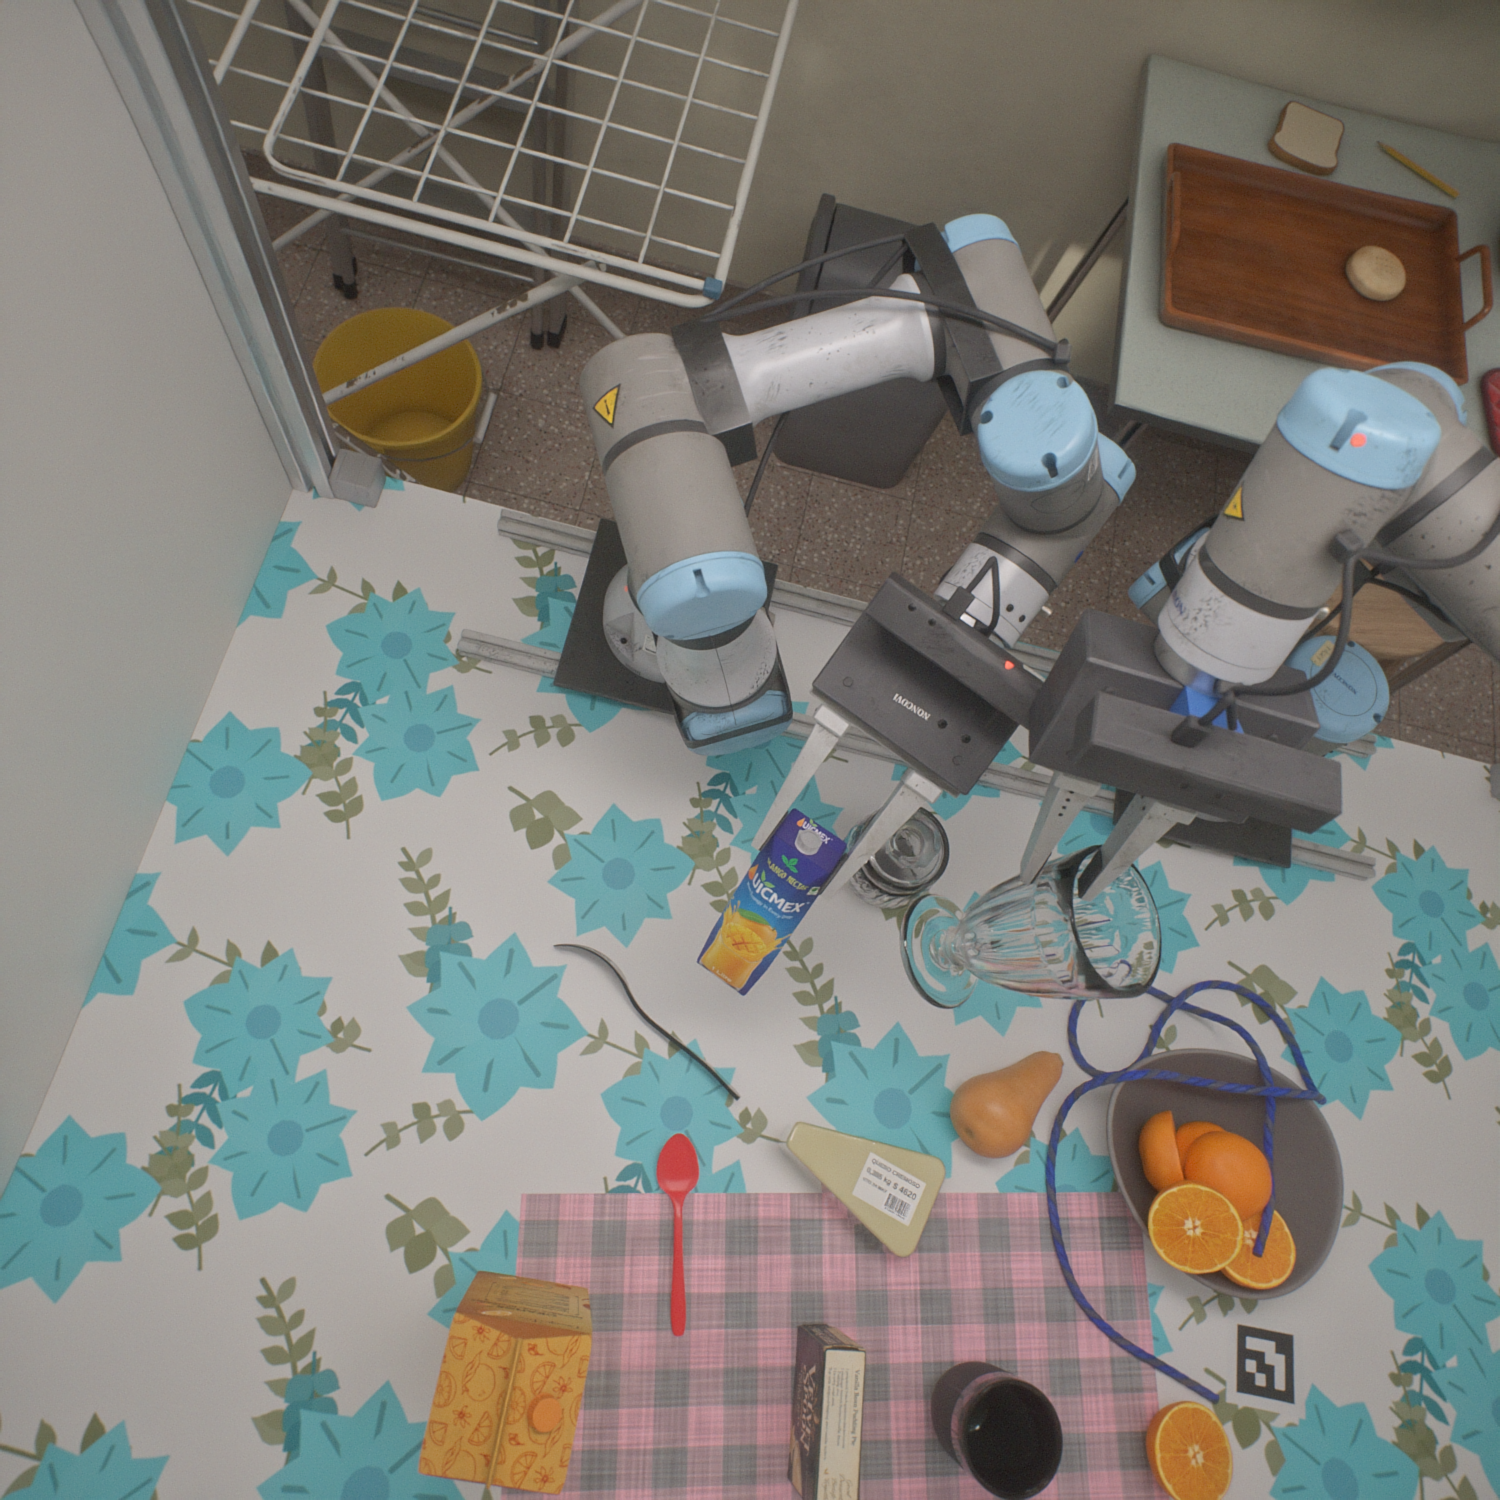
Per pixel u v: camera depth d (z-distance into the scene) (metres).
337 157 1.887
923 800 0.731
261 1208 0.881
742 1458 0.872
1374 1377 0.963
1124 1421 0.920
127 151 0.687
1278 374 1.367
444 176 2.007
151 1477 0.817
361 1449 0.839
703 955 0.842
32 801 0.760
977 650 0.655
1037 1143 0.984
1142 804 0.652
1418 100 1.533
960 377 0.660
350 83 1.859
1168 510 2.199
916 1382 0.907
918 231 0.670
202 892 0.951
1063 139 1.687
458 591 1.073
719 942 0.827
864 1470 0.881
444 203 1.872
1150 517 2.187
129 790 0.898
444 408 1.999
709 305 2.160
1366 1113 1.037
